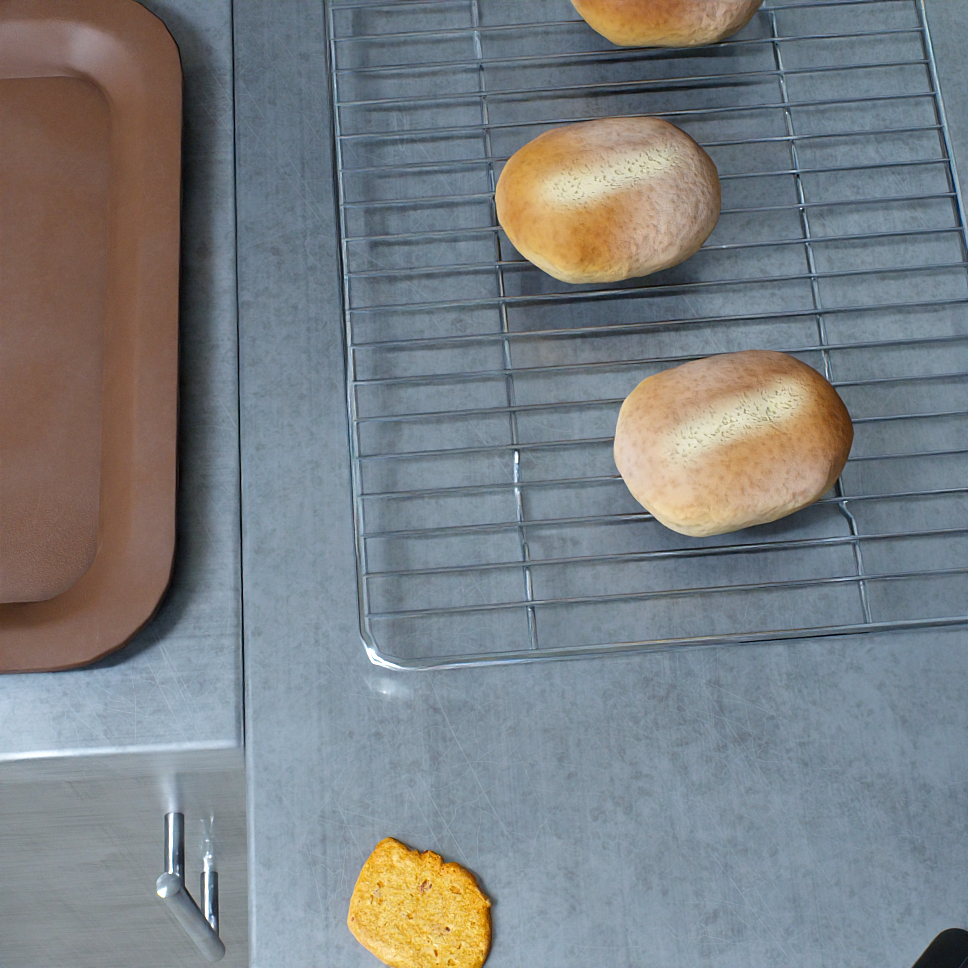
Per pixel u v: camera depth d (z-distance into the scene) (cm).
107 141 98.5
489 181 95.6
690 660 88.4
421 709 87.7
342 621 89.3
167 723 87.6
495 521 91.0
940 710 87.4
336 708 87.8
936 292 95.2
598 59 100.3
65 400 93.2
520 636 88.9
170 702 88.0
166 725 87.6
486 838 85.5
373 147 98.5
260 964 83.6
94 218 96.9
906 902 84.3
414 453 89.9
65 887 112.8
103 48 98.9
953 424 92.6
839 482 91.1
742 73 97.3
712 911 84.2
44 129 98.8
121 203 96.1
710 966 83.4
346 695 88.0
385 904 83.9
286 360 94.2
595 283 92.0
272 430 92.8
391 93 99.7
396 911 83.7
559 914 84.3
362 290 95.5
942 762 86.5
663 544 90.5
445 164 95.6
